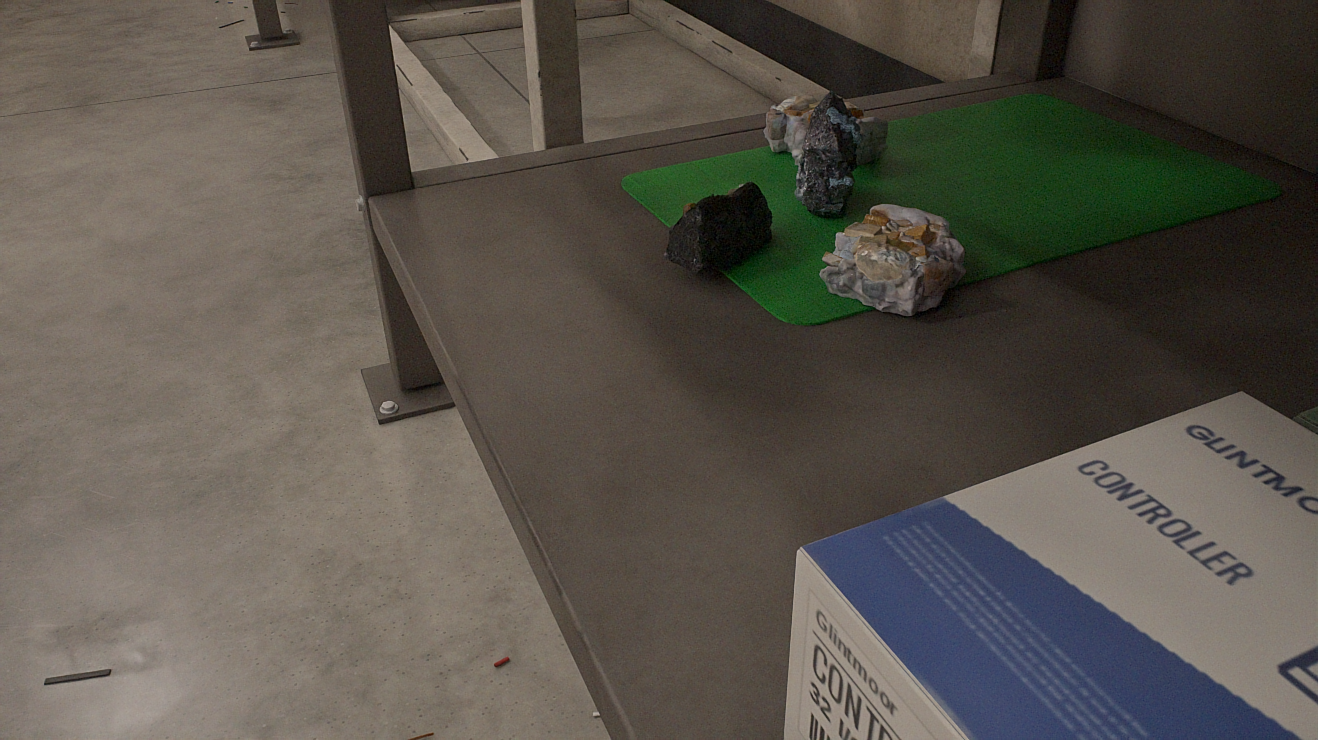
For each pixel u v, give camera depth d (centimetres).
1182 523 32.4
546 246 74.8
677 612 44.6
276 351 102.0
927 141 90.1
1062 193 80.2
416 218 79.3
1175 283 68.2
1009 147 88.5
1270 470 34.5
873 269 64.3
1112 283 68.4
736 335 63.8
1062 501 33.4
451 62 182.6
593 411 57.3
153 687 67.3
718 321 65.3
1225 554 31.2
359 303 109.8
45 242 124.0
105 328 106.5
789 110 86.9
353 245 121.6
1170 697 26.8
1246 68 85.8
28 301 111.7
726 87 167.8
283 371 98.9
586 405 57.8
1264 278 68.5
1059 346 62.0
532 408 57.7
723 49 172.9
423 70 165.4
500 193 83.0
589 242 75.2
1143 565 30.9
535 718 64.6
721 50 173.7
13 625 72.1
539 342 63.6
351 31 76.7
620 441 55.0
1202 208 77.4
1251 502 33.2
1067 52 103.4
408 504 82.1
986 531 32.3
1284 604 29.5
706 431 55.6
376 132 81.1
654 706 40.5
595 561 47.4
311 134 153.4
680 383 59.5
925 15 136.6
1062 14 101.4
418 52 188.2
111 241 123.9
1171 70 92.6
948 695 27.0
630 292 68.7
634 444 54.7
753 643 43.1
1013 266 70.3
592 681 43.3
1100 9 98.4
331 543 78.4
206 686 67.2
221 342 103.6
